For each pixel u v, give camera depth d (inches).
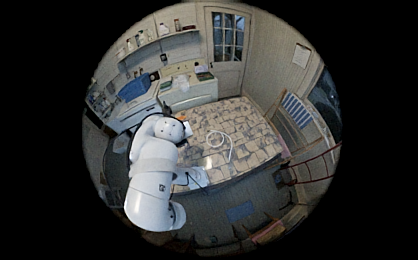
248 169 20.72
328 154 11.34
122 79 29.74
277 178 38.36
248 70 57.11
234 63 51.43
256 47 35.89
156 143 5.80
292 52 16.62
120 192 29.79
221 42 80.36
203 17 17.94
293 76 24.51
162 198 3.43
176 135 8.39
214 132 27.67
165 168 4.75
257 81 53.54
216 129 28.25
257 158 22.15
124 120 28.27
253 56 43.71
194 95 35.53
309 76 15.23
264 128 27.51
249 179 41.35
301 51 11.44
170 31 21.43
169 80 29.37
